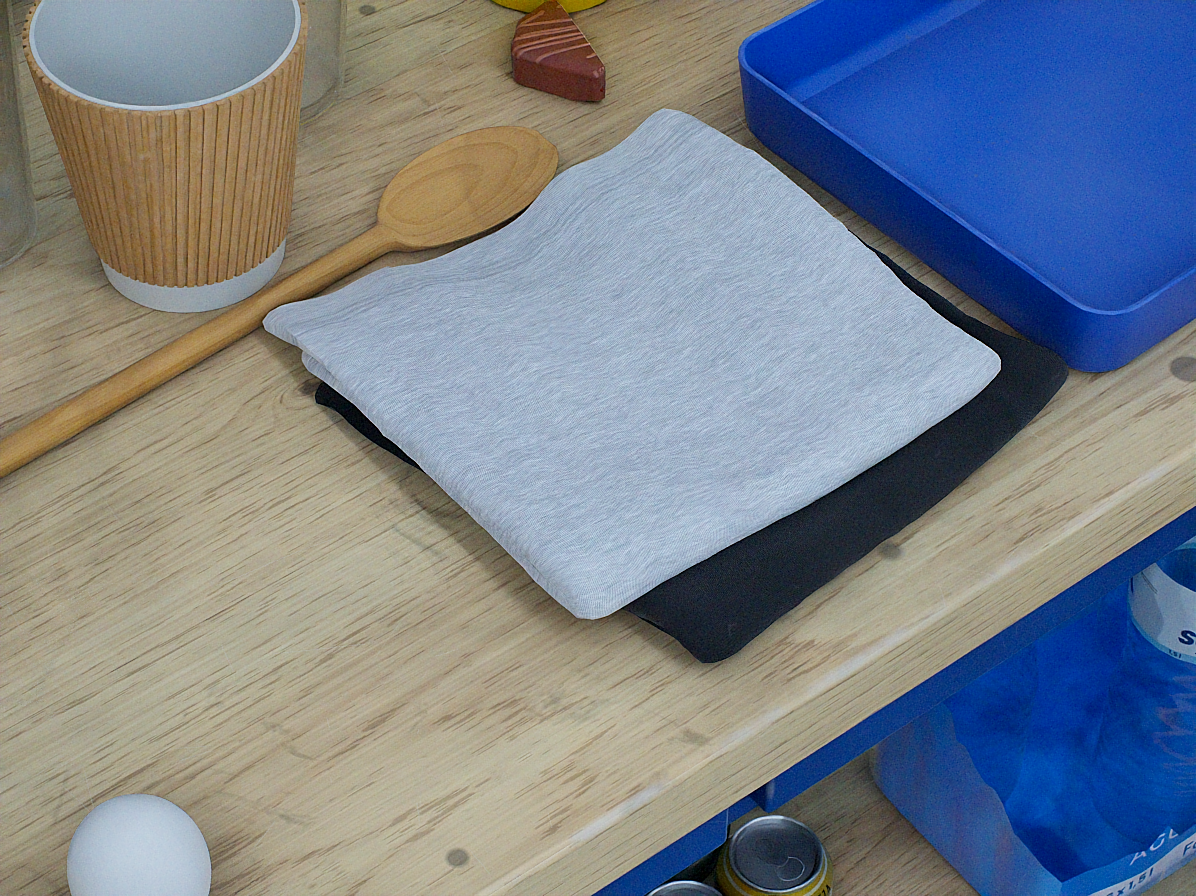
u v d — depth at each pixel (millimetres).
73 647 962
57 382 1052
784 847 1570
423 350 1028
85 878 840
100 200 1036
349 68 1184
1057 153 1145
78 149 1019
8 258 1100
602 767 928
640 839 934
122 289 1081
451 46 1195
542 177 1124
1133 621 1597
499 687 951
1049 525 1005
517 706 946
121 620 971
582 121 1161
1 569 987
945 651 997
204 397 1047
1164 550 1206
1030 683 1657
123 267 1064
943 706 1620
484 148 1133
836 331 1032
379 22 1206
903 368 1015
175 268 1057
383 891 893
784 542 975
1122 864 1638
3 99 1168
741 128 1158
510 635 967
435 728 939
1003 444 1023
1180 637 1567
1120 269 1096
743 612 954
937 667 1000
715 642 947
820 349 1024
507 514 967
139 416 1040
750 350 1023
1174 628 1566
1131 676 1711
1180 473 1035
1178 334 1074
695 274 1051
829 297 1043
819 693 954
